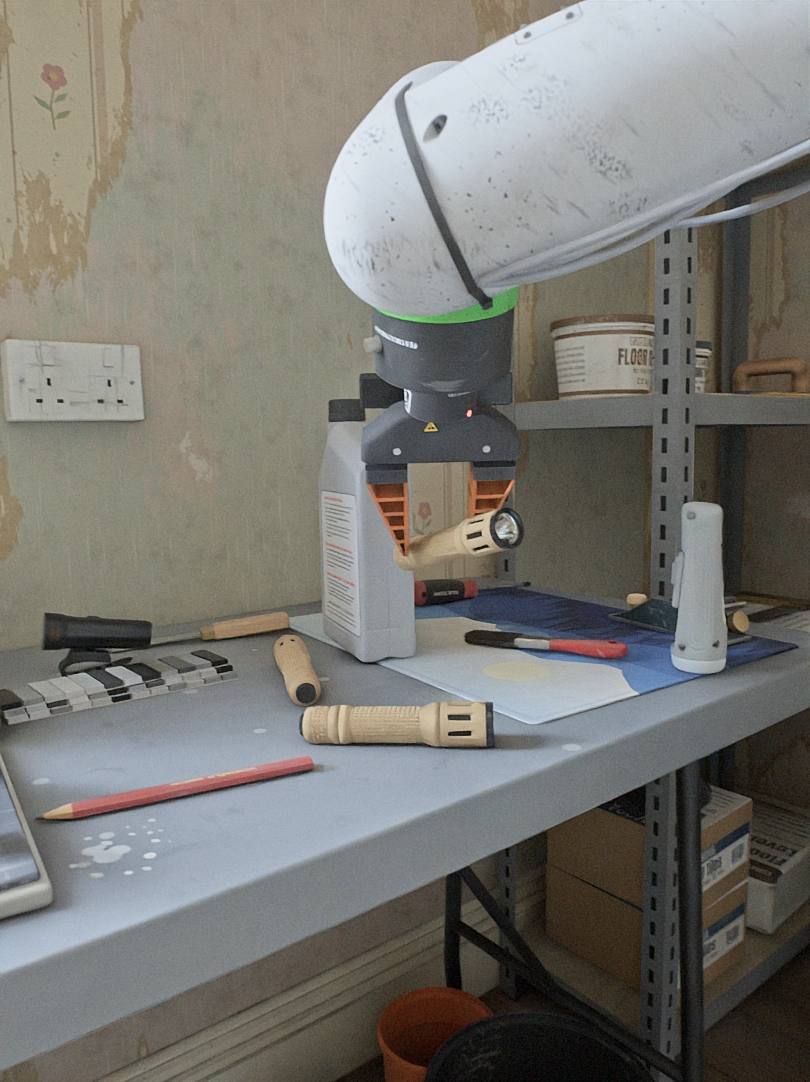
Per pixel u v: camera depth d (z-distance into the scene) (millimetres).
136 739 604
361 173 358
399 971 1298
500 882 1410
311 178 1098
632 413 1103
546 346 1411
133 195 954
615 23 321
